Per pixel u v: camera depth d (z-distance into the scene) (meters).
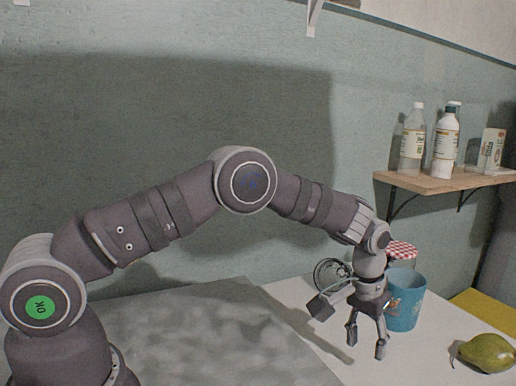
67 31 0.521
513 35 1.177
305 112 0.802
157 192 0.261
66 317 0.230
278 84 0.746
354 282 0.409
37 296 0.211
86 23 0.532
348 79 0.835
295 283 0.756
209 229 0.768
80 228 0.241
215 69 0.669
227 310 0.630
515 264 1.442
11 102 0.510
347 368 0.498
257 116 0.745
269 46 0.709
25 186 0.558
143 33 0.583
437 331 0.583
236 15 0.655
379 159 0.970
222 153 0.284
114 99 0.594
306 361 0.503
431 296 0.704
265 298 0.677
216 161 0.280
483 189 1.364
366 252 0.393
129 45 0.578
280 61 0.732
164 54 0.613
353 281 0.411
